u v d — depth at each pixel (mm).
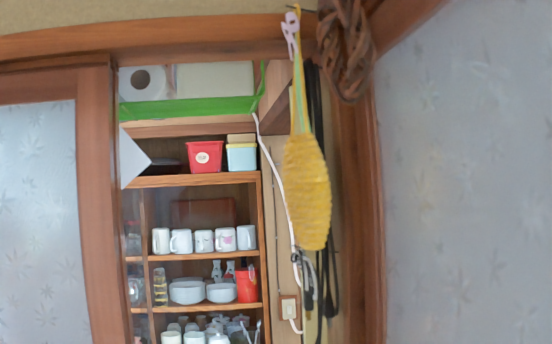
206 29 690
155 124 1725
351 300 613
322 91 737
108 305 656
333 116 664
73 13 679
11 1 671
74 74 690
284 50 757
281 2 712
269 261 1656
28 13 672
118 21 679
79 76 690
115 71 747
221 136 2175
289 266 1661
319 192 558
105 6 685
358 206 628
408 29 447
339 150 641
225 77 854
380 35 522
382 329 555
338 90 553
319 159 576
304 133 597
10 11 669
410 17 434
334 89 566
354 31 465
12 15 669
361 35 463
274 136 1706
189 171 2144
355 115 637
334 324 709
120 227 713
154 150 2138
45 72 686
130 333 692
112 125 713
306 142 584
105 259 664
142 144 2136
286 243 1669
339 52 583
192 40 686
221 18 694
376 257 570
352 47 475
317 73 694
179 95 848
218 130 1737
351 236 622
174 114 982
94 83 691
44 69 692
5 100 674
